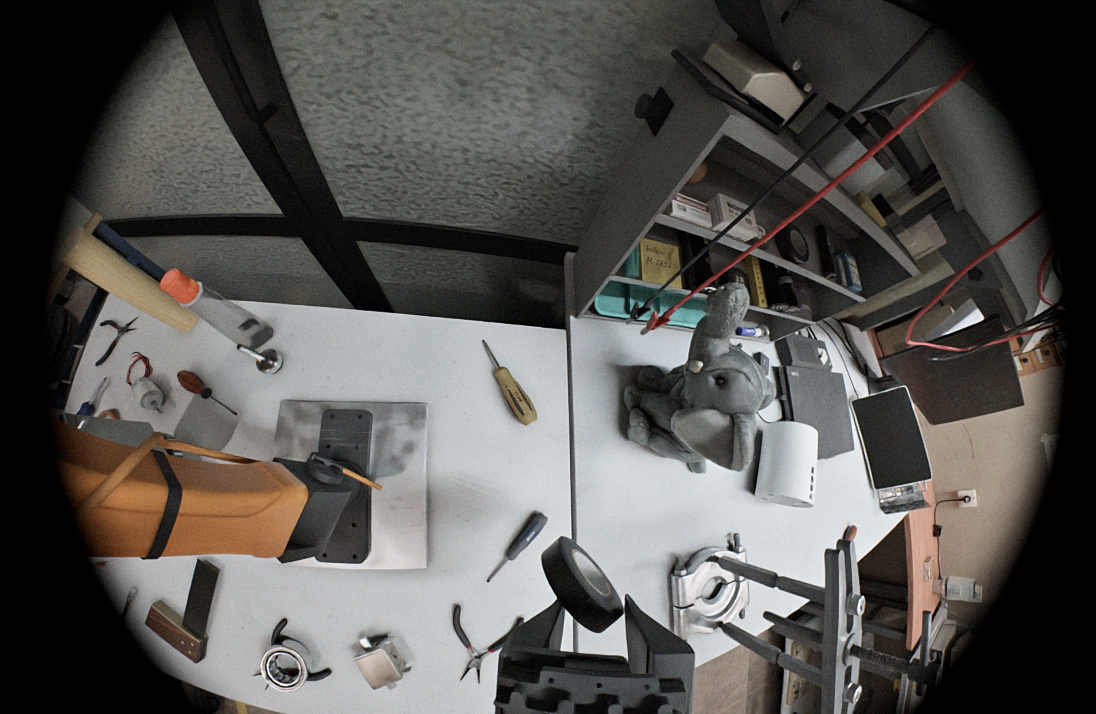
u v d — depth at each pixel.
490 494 0.348
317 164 0.366
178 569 0.173
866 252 0.389
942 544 0.629
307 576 0.241
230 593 0.193
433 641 0.254
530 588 0.312
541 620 0.118
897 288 0.752
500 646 0.265
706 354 0.291
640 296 0.519
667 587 0.352
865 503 0.540
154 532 0.061
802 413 0.532
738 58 0.161
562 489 0.376
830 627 0.162
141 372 0.235
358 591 0.254
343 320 0.377
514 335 0.447
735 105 0.169
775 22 0.107
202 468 0.107
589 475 0.394
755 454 0.490
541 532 0.346
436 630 0.261
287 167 0.348
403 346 0.391
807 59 0.144
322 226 0.492
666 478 0.423
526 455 0.381
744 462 0.264
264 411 0.297
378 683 0.195
